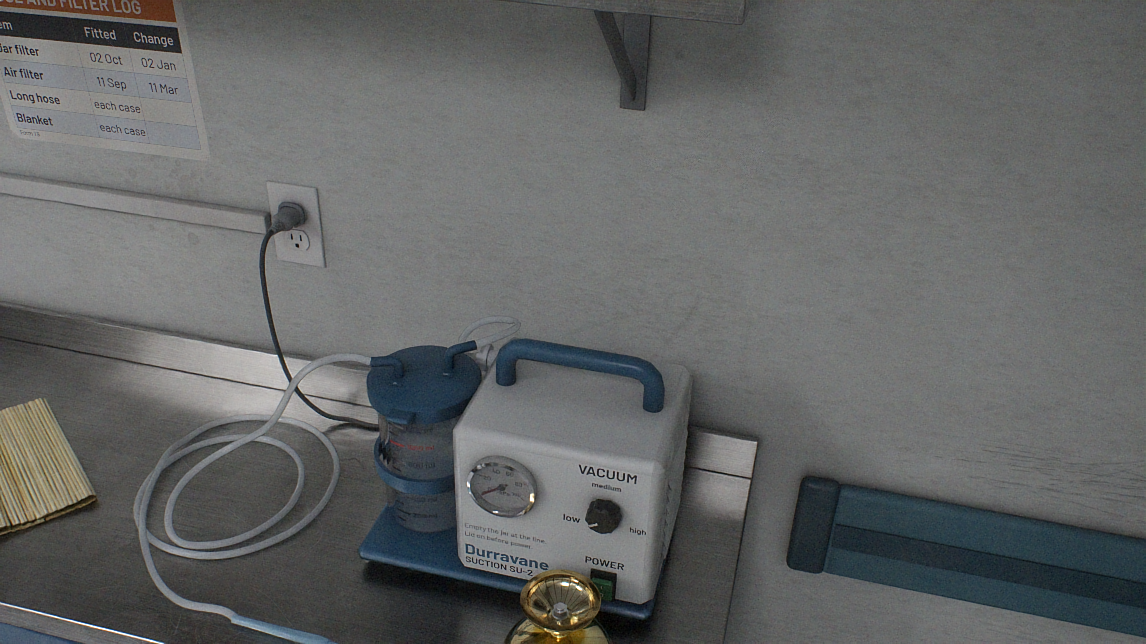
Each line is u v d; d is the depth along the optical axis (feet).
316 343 4.668
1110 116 3.312
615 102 3.715
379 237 4.281
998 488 4.143
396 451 3.687
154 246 4.617
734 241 3.878
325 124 4.068
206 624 3.609
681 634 3.635
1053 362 3.801
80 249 4.740
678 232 3.919
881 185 3.623
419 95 3.899
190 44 4.038
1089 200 3.466
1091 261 3.571
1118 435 3.887
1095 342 3.720
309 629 3.604
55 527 3.988
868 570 4.438
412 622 3.645
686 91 3.627
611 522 3.315
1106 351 3.727
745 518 4.160
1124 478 3.974
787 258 3.859
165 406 4.655
